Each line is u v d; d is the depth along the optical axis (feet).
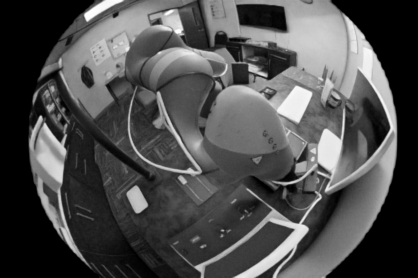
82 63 3.989
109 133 6.268
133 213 1.219
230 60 4.078
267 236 0.614
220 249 0.763
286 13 2.814
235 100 0.524
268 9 3.171
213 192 1.310
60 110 2.422
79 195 1.852
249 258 0.467
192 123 0.800
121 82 8.219
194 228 0.929
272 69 5.777
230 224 0.917
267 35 5.136
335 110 1.701
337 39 1.663
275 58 5.084
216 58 1.830
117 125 6.543
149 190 1.423
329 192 0.696
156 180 1.475
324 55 3.285
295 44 4.291
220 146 0.581
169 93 0.686
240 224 0.902
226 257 0.642
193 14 6.268
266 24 4.279
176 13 15.831
